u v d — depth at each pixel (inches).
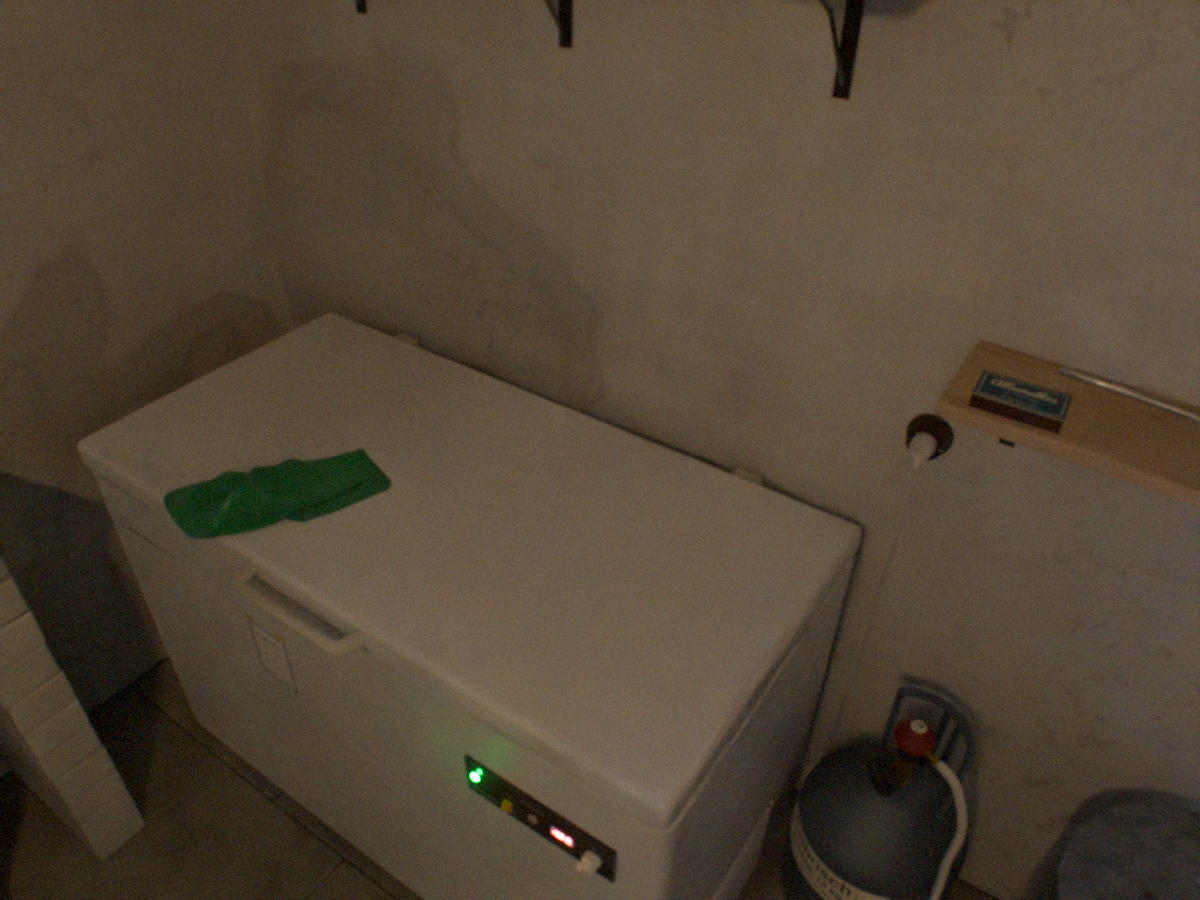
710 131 52.33
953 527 56.26
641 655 47.61
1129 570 50.74
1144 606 51.28
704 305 58.82
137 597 83.94
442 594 50.88
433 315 75.12
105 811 69.98
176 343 78.02
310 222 78.47
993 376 44.22
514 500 57.67
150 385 77.28
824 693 70.72
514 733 44.84
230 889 70.53
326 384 68.26
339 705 57.53
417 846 62.77
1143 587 50.74
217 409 65.30
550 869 51.46
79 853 72.37
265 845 73.71
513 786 48.35
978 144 44.21
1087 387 45.26
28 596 74.16
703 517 56.69
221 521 55.03
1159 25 37.36
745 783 53.59
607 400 68.34
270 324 86.08
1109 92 39.76
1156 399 42.58
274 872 71.85
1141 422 42.79
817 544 54.86
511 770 47.73
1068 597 53.93
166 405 65.60
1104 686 55.51
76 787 66.79
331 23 65.18
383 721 54.58
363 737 57.94
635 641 48.38
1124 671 54.15
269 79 72.20
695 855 48.90
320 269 81.05
